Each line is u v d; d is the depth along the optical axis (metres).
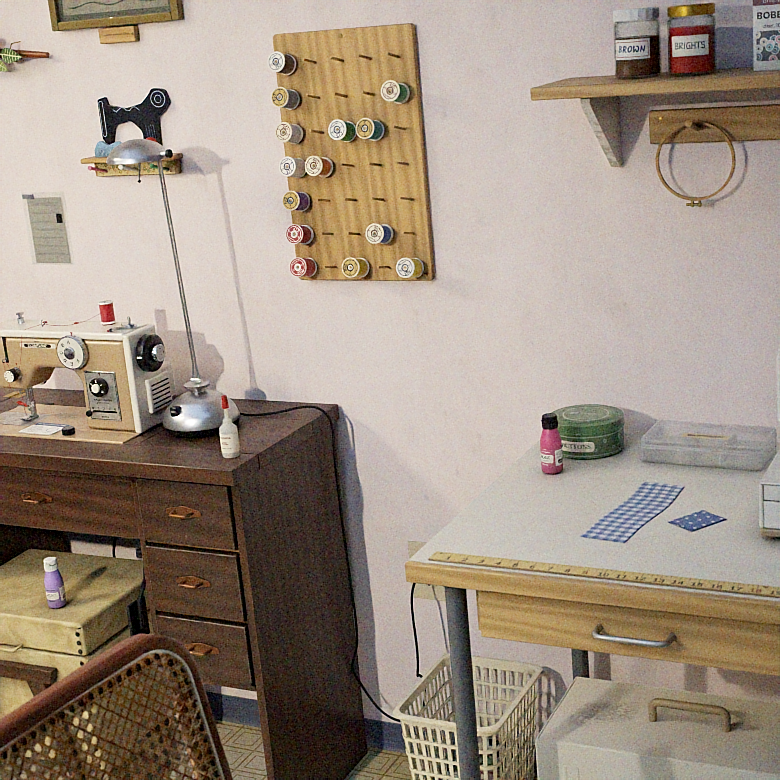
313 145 2.546
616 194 2.338
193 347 2.568
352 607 2.788
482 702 2.754
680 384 2.384
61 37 2.744
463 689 2.027
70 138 2.805
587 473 2.247
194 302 2.785
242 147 2.633
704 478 2.178
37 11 2.752
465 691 2.029
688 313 2.342
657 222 2.321
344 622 2.759
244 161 2.640
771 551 1.883
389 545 2.745
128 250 2.821
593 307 2.414
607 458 2.309
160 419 2.651
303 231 2.566
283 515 2.523
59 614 2.618
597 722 2.258
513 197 2.421
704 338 2.342
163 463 2.421
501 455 2.577
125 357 2.563
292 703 2.583
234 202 2.676
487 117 2.400
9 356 2.693
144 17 2.621
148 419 2.616
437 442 2.630
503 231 2.448
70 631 2.580
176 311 2.811
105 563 2.847
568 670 2.646
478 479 2.613
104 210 2.819
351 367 2.666
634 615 1.840
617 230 2.355
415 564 1.948
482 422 2.575
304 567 2.602
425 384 2.605
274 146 2.602
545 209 2.401
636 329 2.391
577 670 2.538
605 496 2.139
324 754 2.707
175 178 2.720
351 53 2.460
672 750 2.156
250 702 3.020
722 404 2.361
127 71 2.699
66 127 2.801
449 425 2.608
